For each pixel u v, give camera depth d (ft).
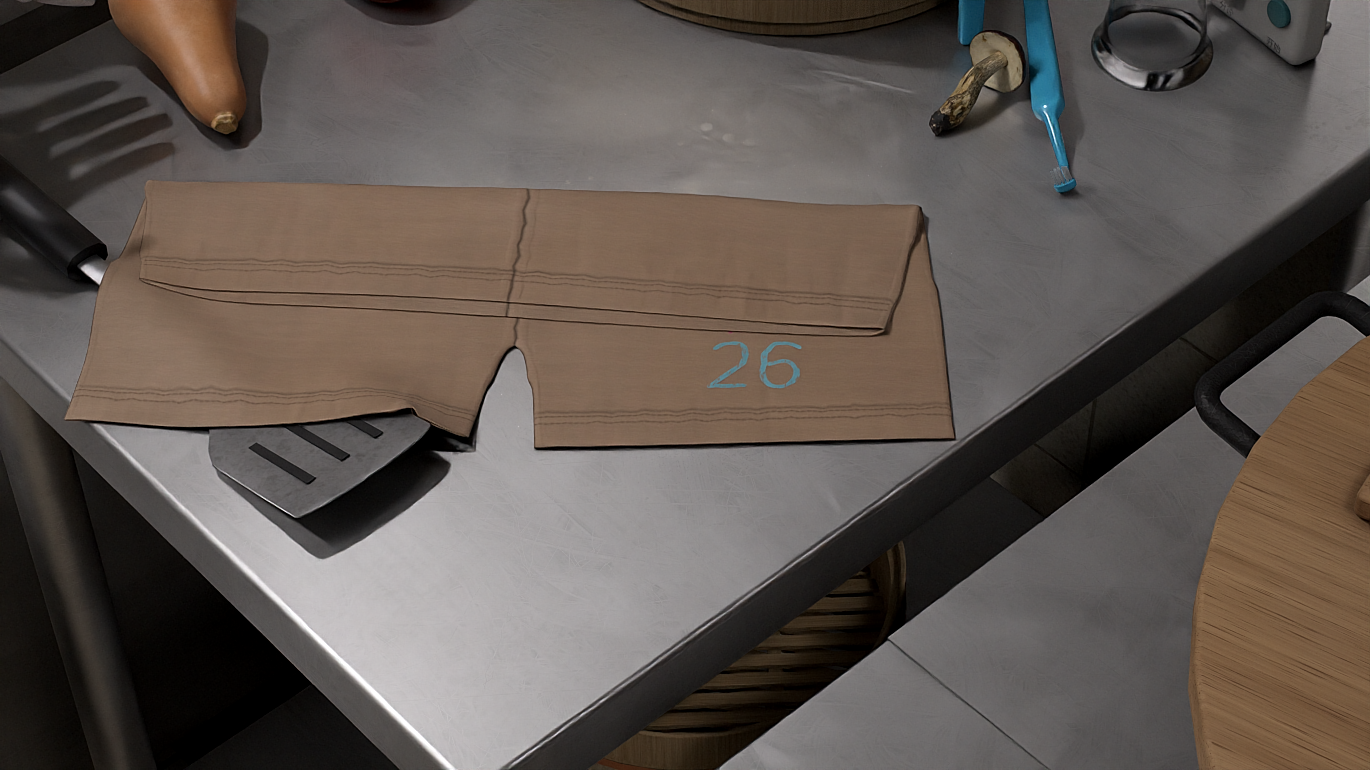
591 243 4.268
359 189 4.355
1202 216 4.317
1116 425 6.338
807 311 4.147
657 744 5.101
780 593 3.807
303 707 6.088
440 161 4.445
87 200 4.387
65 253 4.209
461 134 4.494
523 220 4.302
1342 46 4.630
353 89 4.586
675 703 3.767
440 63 4.634
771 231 4.281
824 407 4.007
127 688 5.497
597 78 4.597
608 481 3.917
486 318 4.157
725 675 5.462
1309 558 3.513
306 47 4.672
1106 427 6.374
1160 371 6.098
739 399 4.022
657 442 3.960
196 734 6.852
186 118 4.536
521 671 3.664
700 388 4.040
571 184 4.398
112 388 4.061
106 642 5.359
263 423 3.972
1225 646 3.409
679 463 3.941
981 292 4.196
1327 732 3.308
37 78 4.621
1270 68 4.589
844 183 4.389
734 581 3.774
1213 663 3.390
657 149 4.459
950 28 4.683
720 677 5.458
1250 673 3.377
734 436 3.966
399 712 3.616
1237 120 4.490
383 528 3.857
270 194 4.352
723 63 4.622
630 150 4.458
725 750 5.119
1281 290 5.631
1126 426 6.309
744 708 5.697
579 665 3.670
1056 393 4.083
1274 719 3.324
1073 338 4.118
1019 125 4.489
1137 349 4.201
